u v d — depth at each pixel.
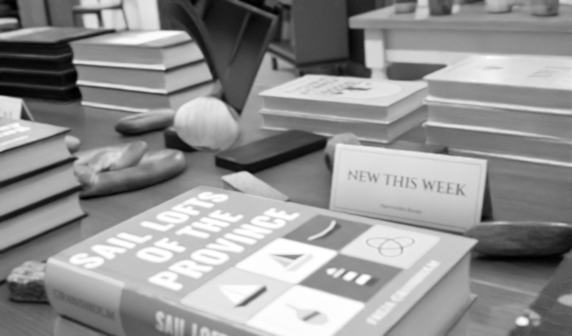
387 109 0.940
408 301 0.391
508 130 0.848
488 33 2.165
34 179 0.656
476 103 0.862
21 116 1.119
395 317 0.377
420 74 4.762
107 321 0.450
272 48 5.281
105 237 0.508
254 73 0.581
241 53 0.584
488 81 0.846
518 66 0.913
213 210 0.541
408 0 2.359
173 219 0.530
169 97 1.178
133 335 0.439
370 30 2.374
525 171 0.812
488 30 2.101
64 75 1.333
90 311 0.458
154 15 7.037
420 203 0.693
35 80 1.375
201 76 1.234
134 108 1.238
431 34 2.276
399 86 1.030
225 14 0.584
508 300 0.548
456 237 0.463
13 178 0.636
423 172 0.691
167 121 1.102
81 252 0.487
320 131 1.014
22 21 7.568
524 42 2.109
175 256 0.469
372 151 0.721
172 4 0.633
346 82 1.083
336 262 0.443
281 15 5.437
